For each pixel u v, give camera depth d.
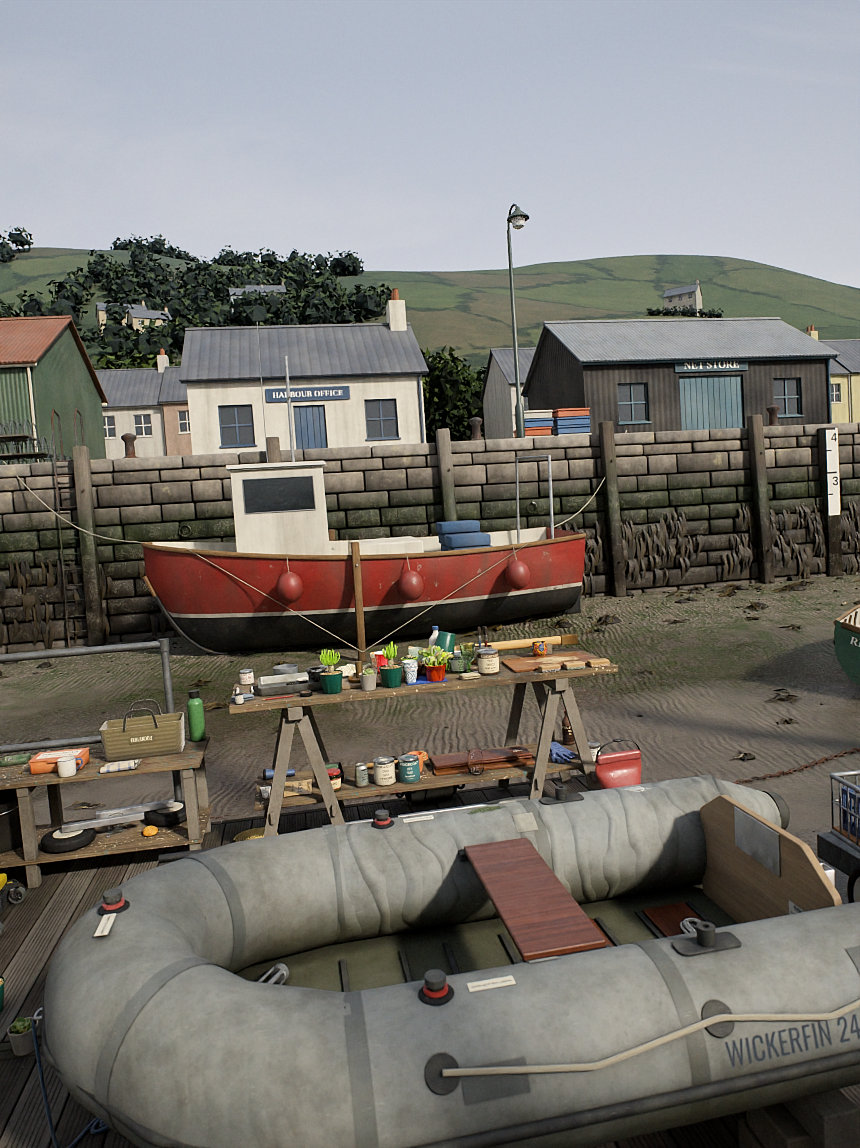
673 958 1.661
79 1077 1.572
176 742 3.884
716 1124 1.973
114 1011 1.593
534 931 1.887
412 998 1.585
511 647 4.412
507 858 2.299
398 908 2.360
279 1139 1.407
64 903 3.442
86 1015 1.610
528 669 3.992
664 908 2.473
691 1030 1.527
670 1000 1.573
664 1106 1.485
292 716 3.701
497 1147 1.451
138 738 3.836
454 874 2.393
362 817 4.241
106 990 1.637
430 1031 1.507
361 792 3.870
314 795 3.871
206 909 2.084
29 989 2.786
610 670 3.985
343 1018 1.533
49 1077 2.311
